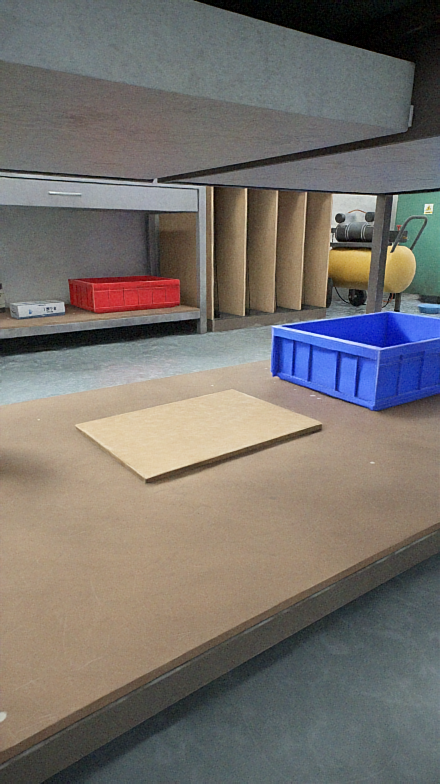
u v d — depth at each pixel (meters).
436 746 0.560
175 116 0.583
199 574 0.609
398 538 0.683
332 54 0.578
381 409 1.177
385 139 0.721
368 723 0.583
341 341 1.188
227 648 0.528
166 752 0.550
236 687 0.626
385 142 0.722
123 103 0.527
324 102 0.588
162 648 0.503
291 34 0.542
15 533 0.694
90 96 0.502
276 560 0.635
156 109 0.551
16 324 2.277
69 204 2.257
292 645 0.688
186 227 2.906
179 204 2.554
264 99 0.543
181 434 1.003
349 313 3.535
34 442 0.994
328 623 0.727
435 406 1.202
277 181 1.302
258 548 0.659
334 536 0.686
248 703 0.605
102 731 0.459
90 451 0.952
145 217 3.122
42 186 2.178
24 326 2.273
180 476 0.854
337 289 4.220
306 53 0.558
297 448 0.966
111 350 2.415
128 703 0.469
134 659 0.490
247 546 0.663
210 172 1.072
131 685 0.468
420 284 4.060
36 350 2.411
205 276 2.738
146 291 2.708
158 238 3.204
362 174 1.161
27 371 2.044
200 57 0.492
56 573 0.612
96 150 0.824
